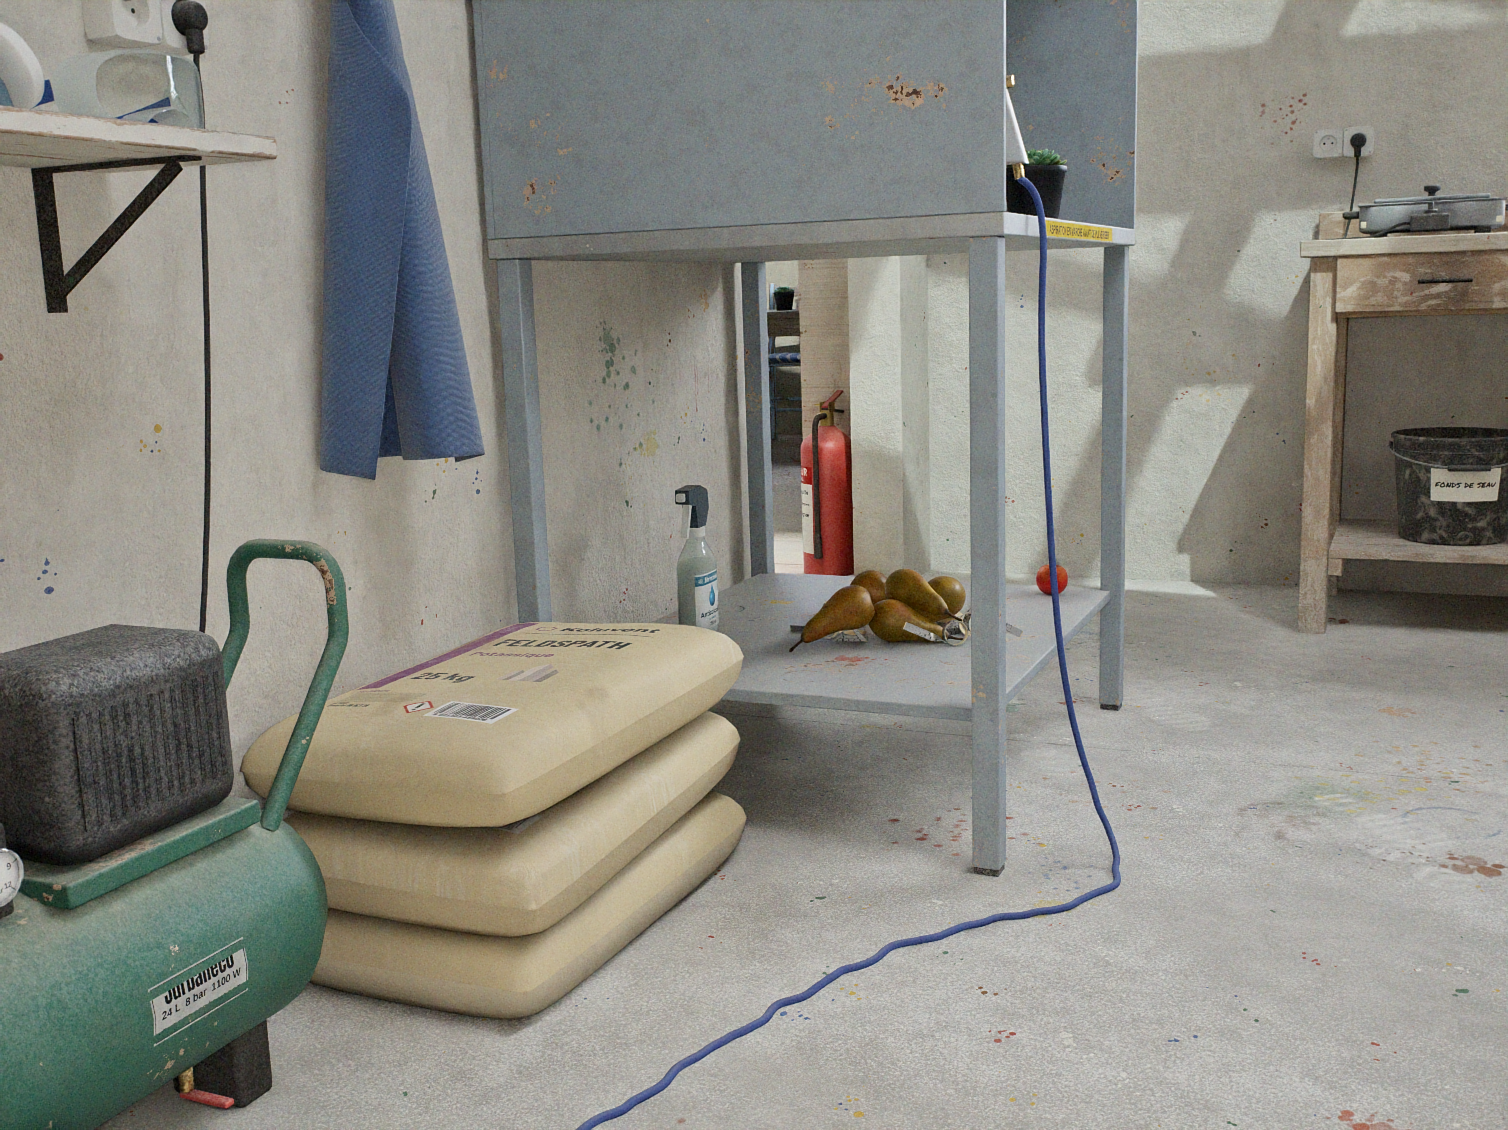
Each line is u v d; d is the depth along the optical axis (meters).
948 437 4.374
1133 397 4.136
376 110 1.882
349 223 1.900
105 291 1.652
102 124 1.343
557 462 2.524
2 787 1.342
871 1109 1.538
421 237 1.950
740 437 3.191
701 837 2.097
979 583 2.062
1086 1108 1.526
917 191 1.995
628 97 2.144
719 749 2.147
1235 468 4.058
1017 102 2.838
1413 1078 1.563
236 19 1.812
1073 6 2.766
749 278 3.090
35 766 1.319
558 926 1.775
